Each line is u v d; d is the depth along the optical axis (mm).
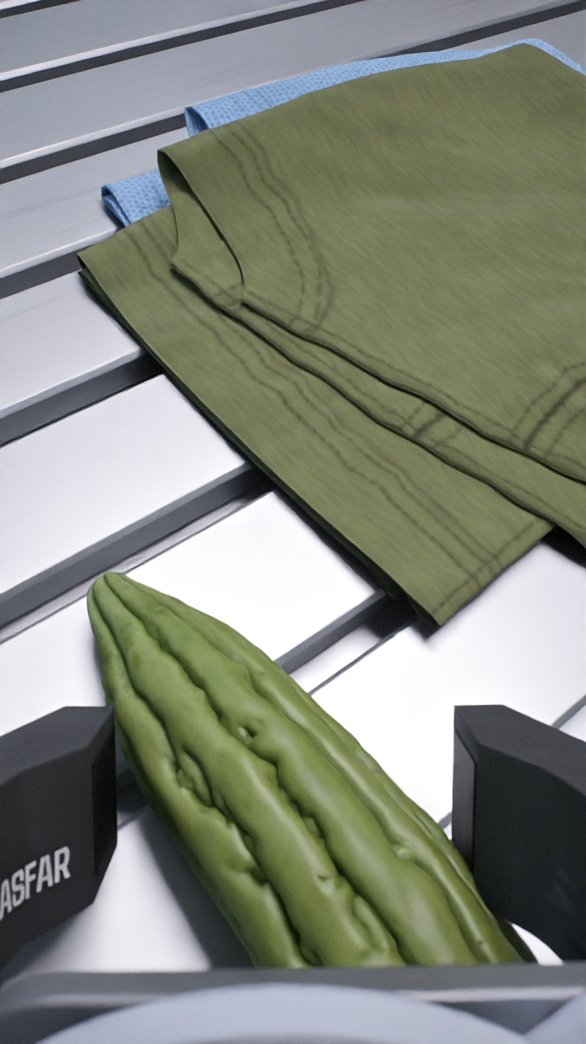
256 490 223
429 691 183
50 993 52
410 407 214
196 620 158
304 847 125
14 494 198
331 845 126
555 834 117
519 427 212
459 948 119
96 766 133
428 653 189
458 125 276
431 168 263
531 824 121
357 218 245
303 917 122
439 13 364
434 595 188
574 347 226
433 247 242
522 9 377
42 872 122
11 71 297
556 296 237
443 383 217
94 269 233
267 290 229
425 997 51
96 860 132
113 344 229
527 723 139
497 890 128
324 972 54
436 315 227
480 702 183
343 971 54
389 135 261
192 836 134
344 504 200
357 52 335
